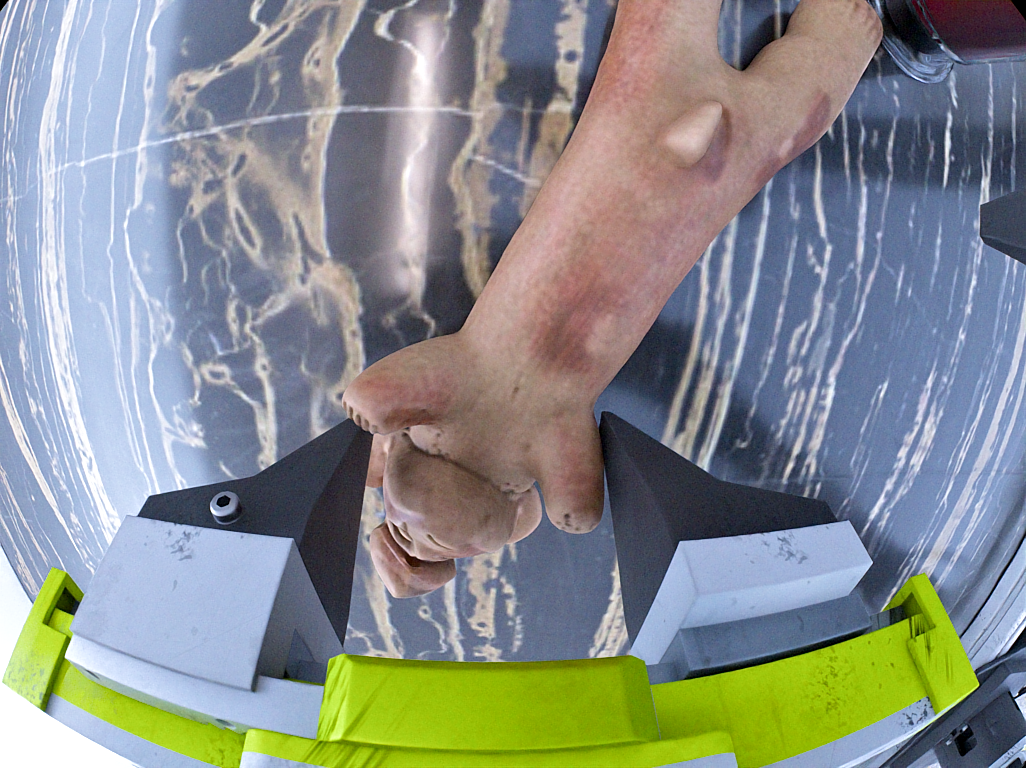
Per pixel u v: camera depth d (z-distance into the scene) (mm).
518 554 190
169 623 55
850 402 159
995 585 209
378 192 140
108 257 147
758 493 90
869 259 138
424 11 116
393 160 136
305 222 143
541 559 190
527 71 124
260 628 58
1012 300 135
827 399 159
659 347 155
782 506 85
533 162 135
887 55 106
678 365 157
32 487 203
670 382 160
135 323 158
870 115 118
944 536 186
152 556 65
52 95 115
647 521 92
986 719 182
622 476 112
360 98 128
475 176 137
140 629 53
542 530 184
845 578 69
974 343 145
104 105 122
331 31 118
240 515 78
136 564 63
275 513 80
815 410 161
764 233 139
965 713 196
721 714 59
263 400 168
